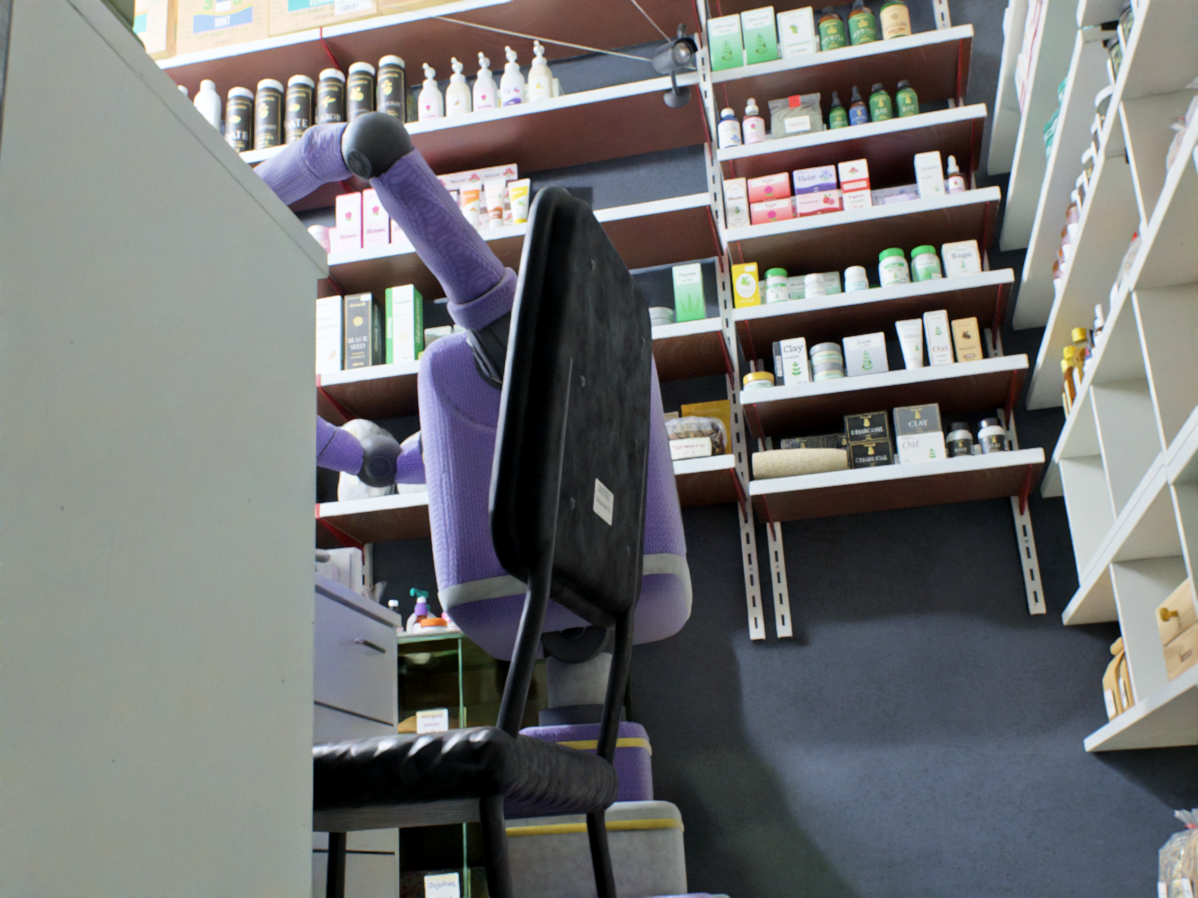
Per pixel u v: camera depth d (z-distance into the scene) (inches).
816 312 114.69
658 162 134.18
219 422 31.42
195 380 30.48
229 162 33.70
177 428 29.39
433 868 112.36
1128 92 70.93
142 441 27.85
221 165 33.23
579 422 52.40
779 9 133.35
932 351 111.20
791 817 112.90
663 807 69.18
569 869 68.23
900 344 122.93
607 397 56.28
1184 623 76.94
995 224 124.28
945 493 113.38
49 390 24.78
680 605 75.97
